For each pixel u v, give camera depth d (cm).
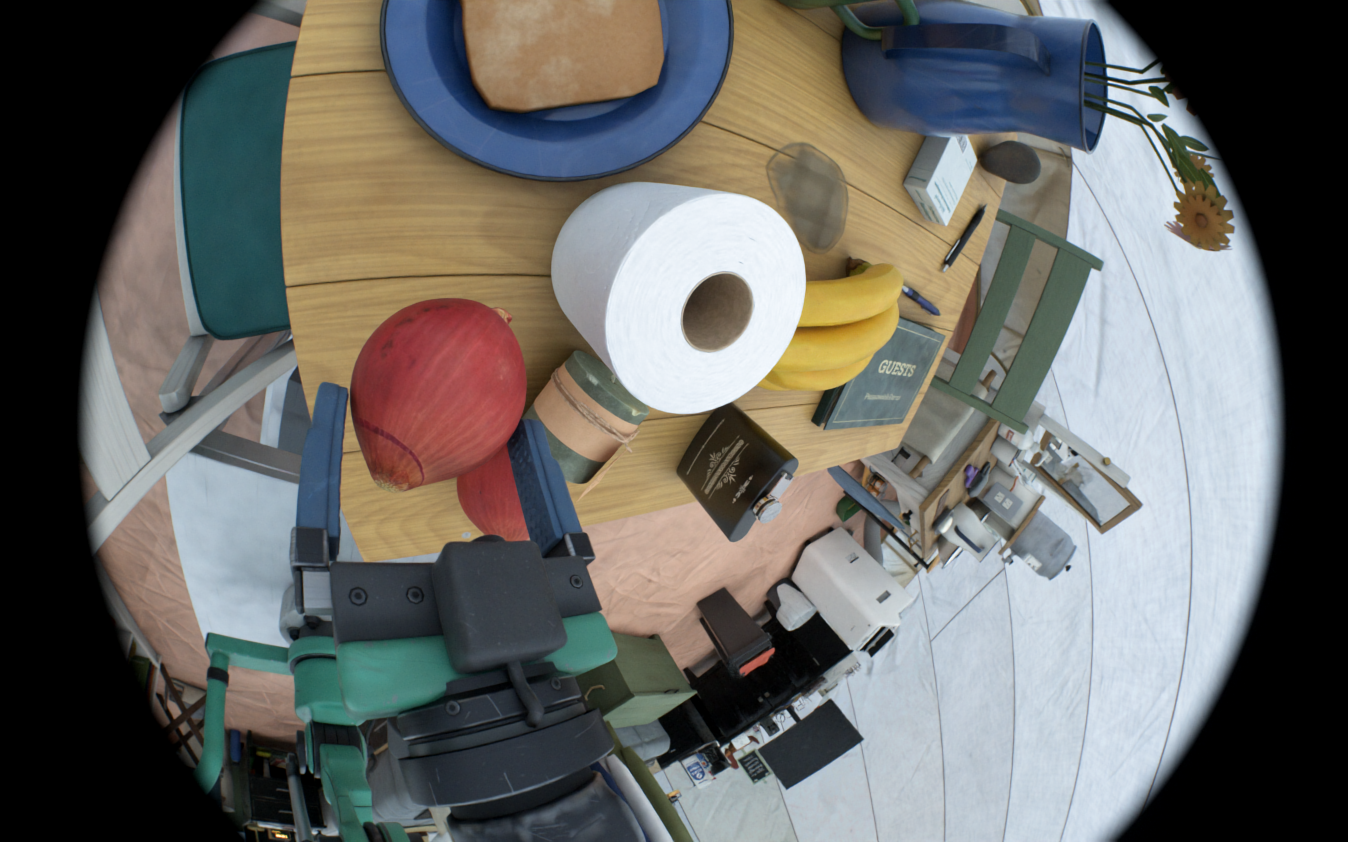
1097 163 58.3
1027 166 33.3
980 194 41.0
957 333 215.5
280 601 33.6
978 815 99.3
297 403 50.9
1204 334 31.6
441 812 64.4
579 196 21.6
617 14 14.3
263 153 19.3
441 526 29.5
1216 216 5.9
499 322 14.2
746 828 210.2
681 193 16.0
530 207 20.6
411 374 11.0
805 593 262.4
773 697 250.2
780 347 22.4
